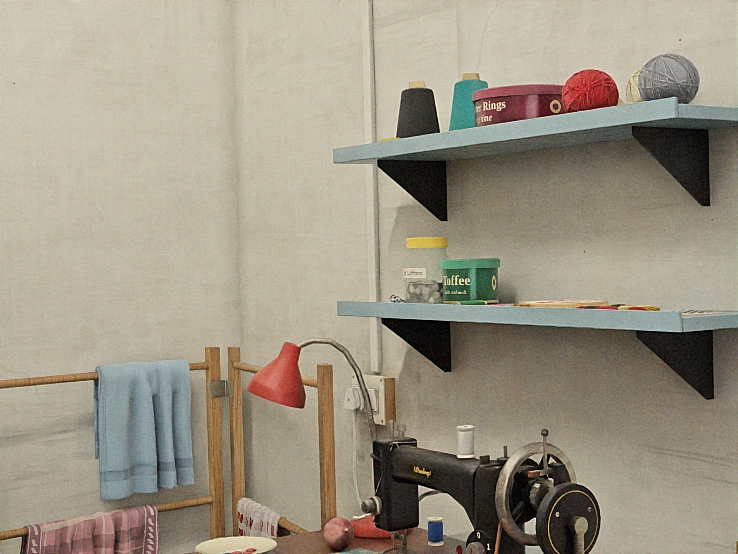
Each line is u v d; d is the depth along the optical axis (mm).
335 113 2564
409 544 2174
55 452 2680
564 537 1658
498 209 2153
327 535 2129
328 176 2593
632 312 1660
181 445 2766
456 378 2264
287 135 2723
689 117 1604
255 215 2852
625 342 1918
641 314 1647
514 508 1719
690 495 1822
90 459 2724
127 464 2664
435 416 2320
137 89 2783
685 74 1640
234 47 2907
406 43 2355
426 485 1903
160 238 2815
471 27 2196
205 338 2878
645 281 1880
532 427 2100
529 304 1857
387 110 2413
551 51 2031
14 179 2629
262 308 2839
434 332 2249
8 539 2623
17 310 2633
